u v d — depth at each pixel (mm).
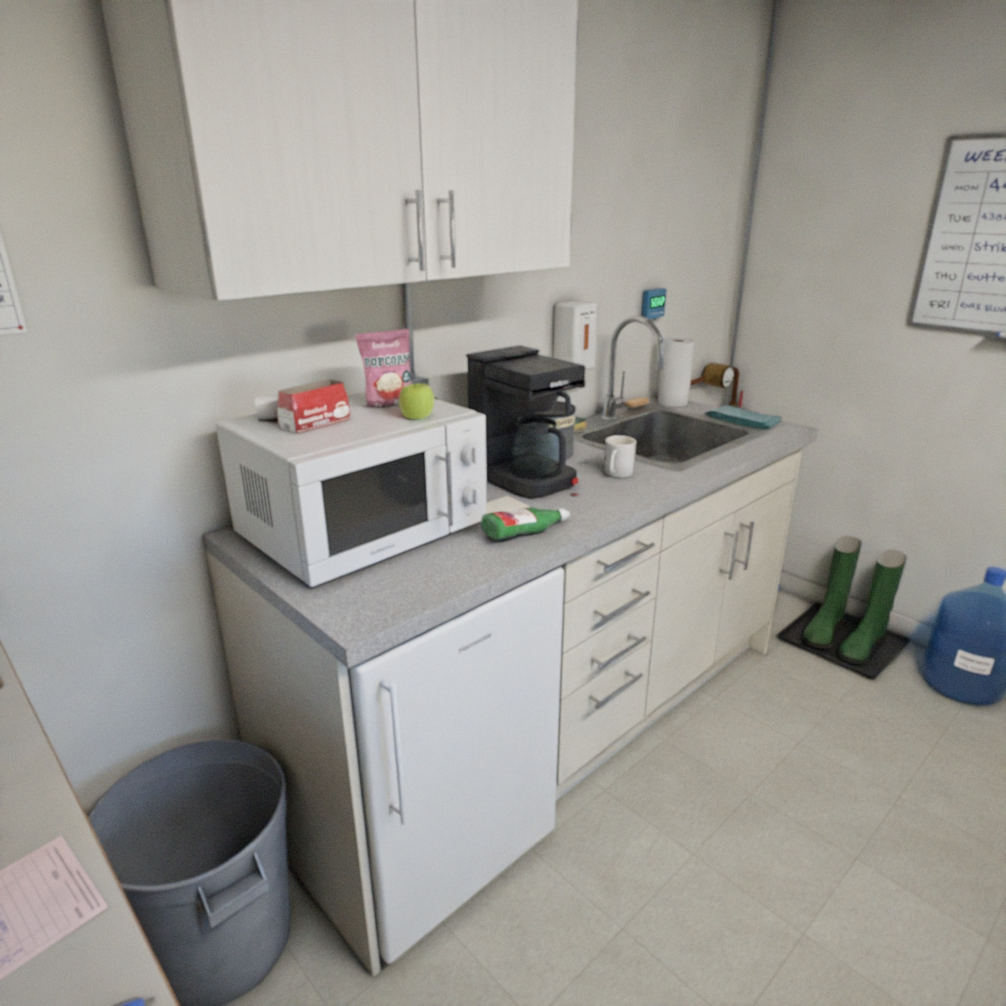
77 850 827
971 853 1889
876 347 2601
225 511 1646
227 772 1707
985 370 2372
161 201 1261
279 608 1386
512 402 1890
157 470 1512
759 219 2787
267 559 1505
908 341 2518
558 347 2226
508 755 1658
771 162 2695
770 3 2515
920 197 2373
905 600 2777
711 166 2552
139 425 1461
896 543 2742
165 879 1702
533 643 1597
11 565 1373
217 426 1501
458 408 1597
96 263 1325
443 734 1470
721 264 2781
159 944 1410
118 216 1328
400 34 1290
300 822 1674
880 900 1764
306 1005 1538
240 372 1575
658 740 2284
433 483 1509
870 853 1890
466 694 1484
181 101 1098
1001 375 2343
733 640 2463
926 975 1594
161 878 1691
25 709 1055
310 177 1252
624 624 1910
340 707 1296
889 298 2525
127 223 1341
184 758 1673
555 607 1616
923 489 2617
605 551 1743
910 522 2683
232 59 1112
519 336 2136
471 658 1461
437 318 1906
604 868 1849
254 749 1662
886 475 2700
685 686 2453
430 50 1340
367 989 1568
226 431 1471
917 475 2619
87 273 1320
